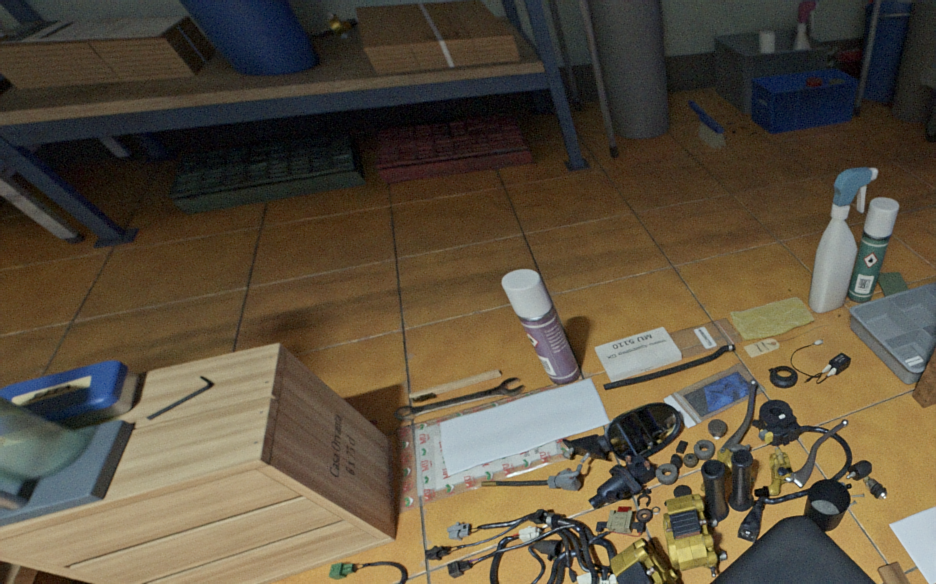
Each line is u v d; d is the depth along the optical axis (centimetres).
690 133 157.2
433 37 109.8
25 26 96.3
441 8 127.4
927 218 125.9
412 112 153.7
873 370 88.8
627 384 83.8
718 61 171.3
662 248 112.9
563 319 95.3
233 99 99.2
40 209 100.6
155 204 118.5
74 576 47.7
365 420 69.5
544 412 78.7
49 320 90.6
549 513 65.7
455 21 119.4
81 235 107.3
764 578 57.9
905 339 91.4
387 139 136.9
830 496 69.3
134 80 100.1
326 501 54.1
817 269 91.4
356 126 150.4
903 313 93.5
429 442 74.9
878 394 84.9
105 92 95.5
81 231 110.0
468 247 110.6
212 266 103.0
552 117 162.3
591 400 81.5
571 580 61.2
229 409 50.1
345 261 105.6
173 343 87.7
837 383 86.3
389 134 138.5
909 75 159.3
